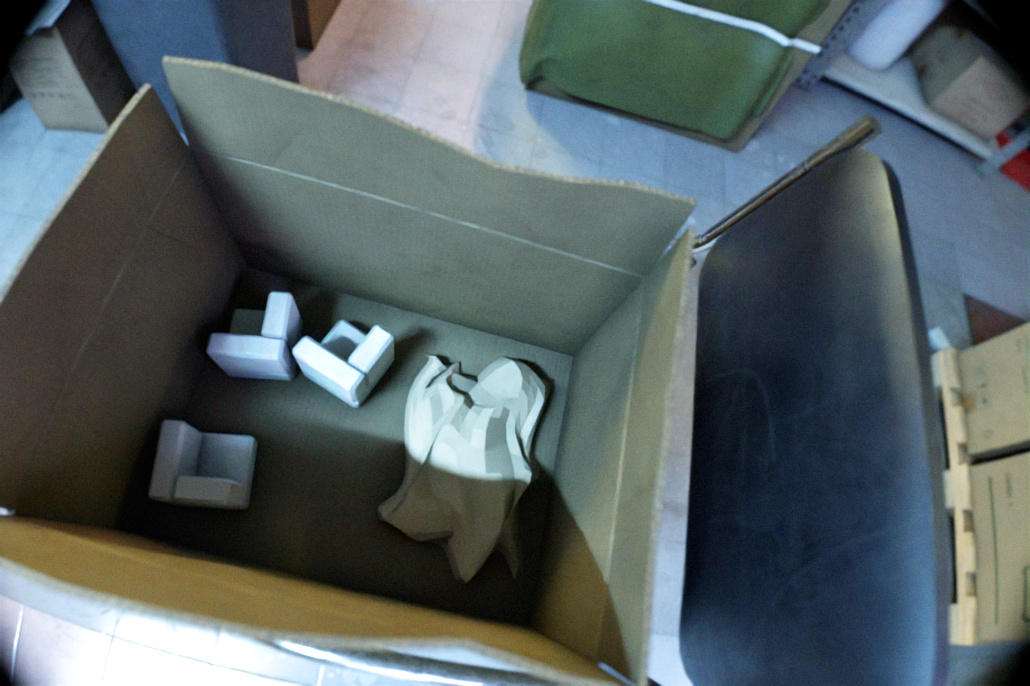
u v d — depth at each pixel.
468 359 0.706
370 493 0.622
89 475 0.434
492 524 0.602
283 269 0.669
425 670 0.422
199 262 0.548
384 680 0.937
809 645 0.322
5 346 0.317
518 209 0.470
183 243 0.505
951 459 1.263
